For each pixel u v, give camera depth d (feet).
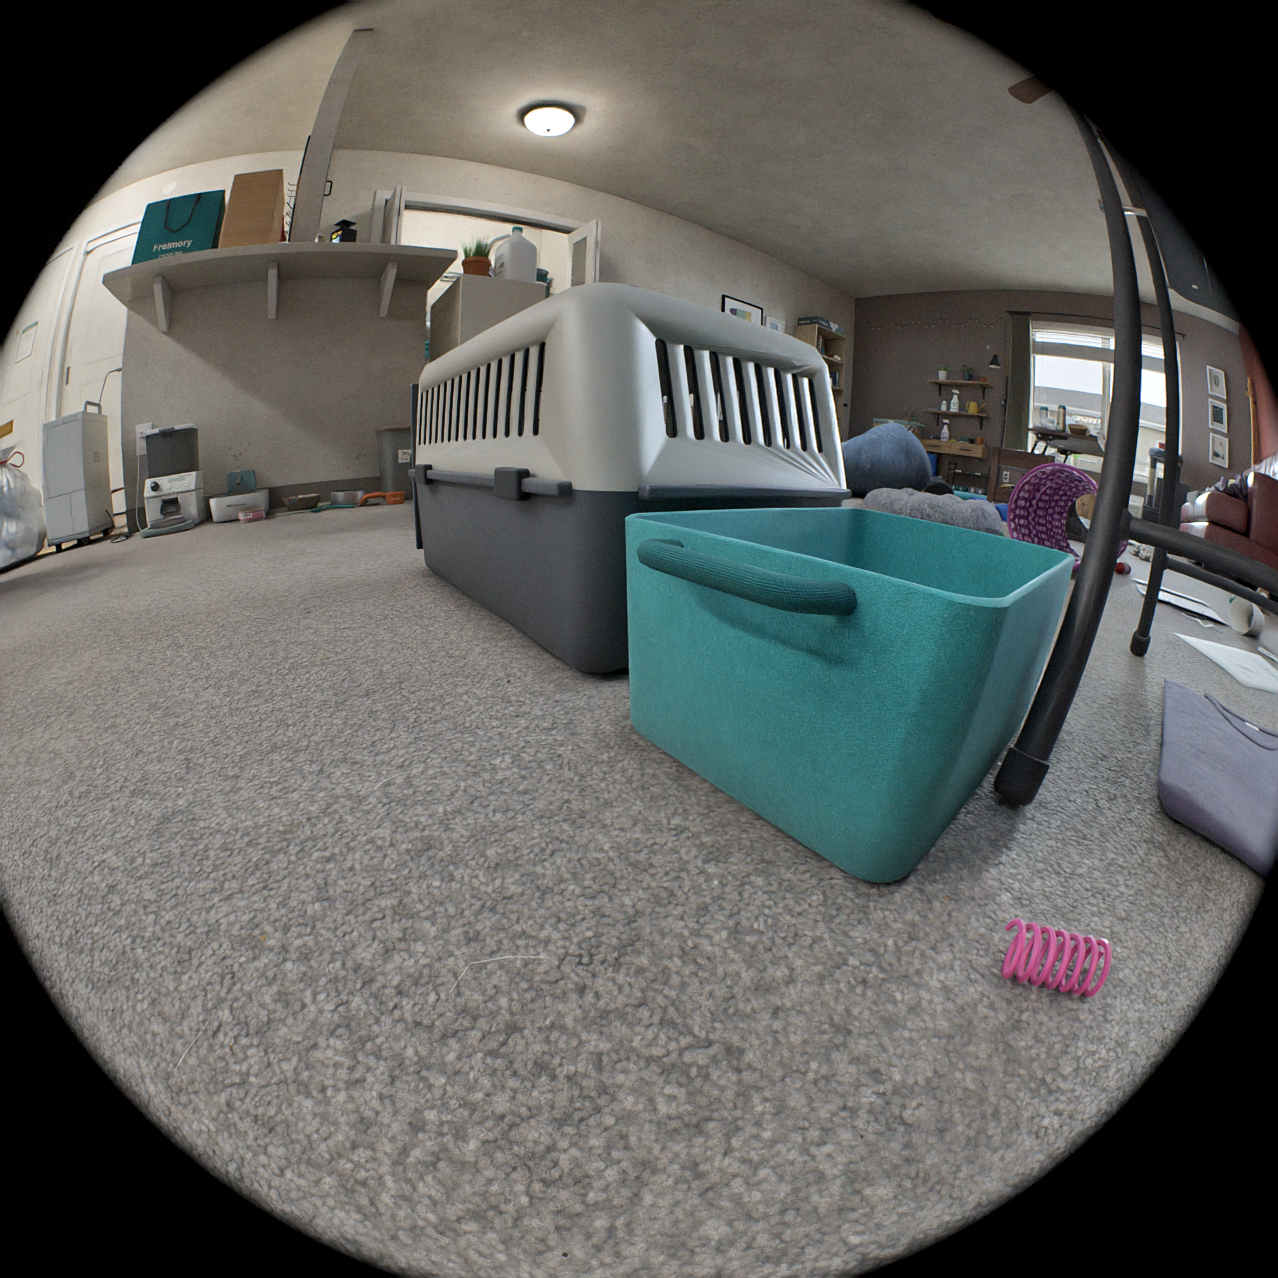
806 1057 0.393
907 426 16.206
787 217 11.497
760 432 1.250
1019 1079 0.298
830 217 11.010
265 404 4.891
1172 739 0.793
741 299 14.492
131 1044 0.241
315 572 2.229
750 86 5.844
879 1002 0.445
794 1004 0.457
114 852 0.508
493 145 8.164
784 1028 0.430
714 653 0.771
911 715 0.523
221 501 4.215
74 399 5.692
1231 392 6.566
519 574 1.363
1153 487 9.504
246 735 0.891
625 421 1.003
